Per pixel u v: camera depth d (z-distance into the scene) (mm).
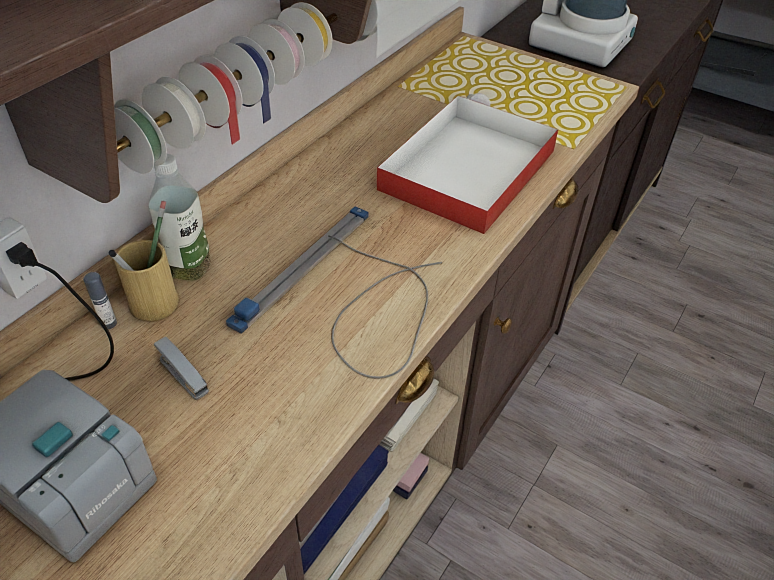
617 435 2012
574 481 1907
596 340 2259
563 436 2006
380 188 1303
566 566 1744
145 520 851
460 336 1288
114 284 1106
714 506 1865
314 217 1252
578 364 2189
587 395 2108
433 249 1199
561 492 1884
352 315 1090
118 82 975
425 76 1605
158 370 1008
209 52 1095
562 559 1756
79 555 807
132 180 1070
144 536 837
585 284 2436
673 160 2963
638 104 1839
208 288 1124
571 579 1722
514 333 1715
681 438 2010
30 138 859
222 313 1087
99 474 779
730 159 2977
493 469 1928
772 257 2553
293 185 1315
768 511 1858
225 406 968
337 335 1061
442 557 1753
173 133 933
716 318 2337
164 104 906
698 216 2707
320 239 1199
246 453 917
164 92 891
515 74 1620
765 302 2394
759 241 2613
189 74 948
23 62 568
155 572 807
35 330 1010
